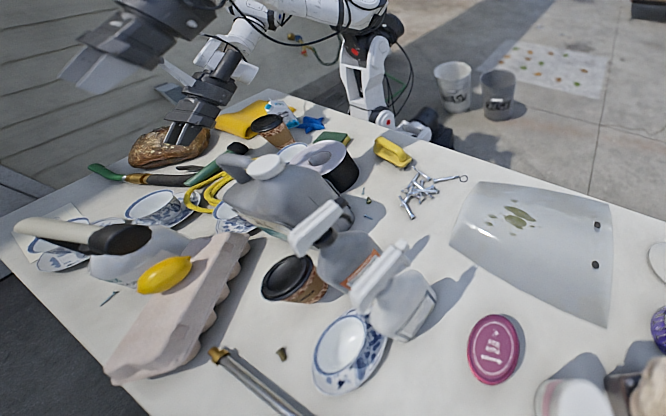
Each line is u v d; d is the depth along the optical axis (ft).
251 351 1.541
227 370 1.429
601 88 8.361
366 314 1.668
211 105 2.260
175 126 2.180
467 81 6.636
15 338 3.326
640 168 5.819
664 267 1.879
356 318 1.518
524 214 2.102
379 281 1.104
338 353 1.498
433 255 1.990
